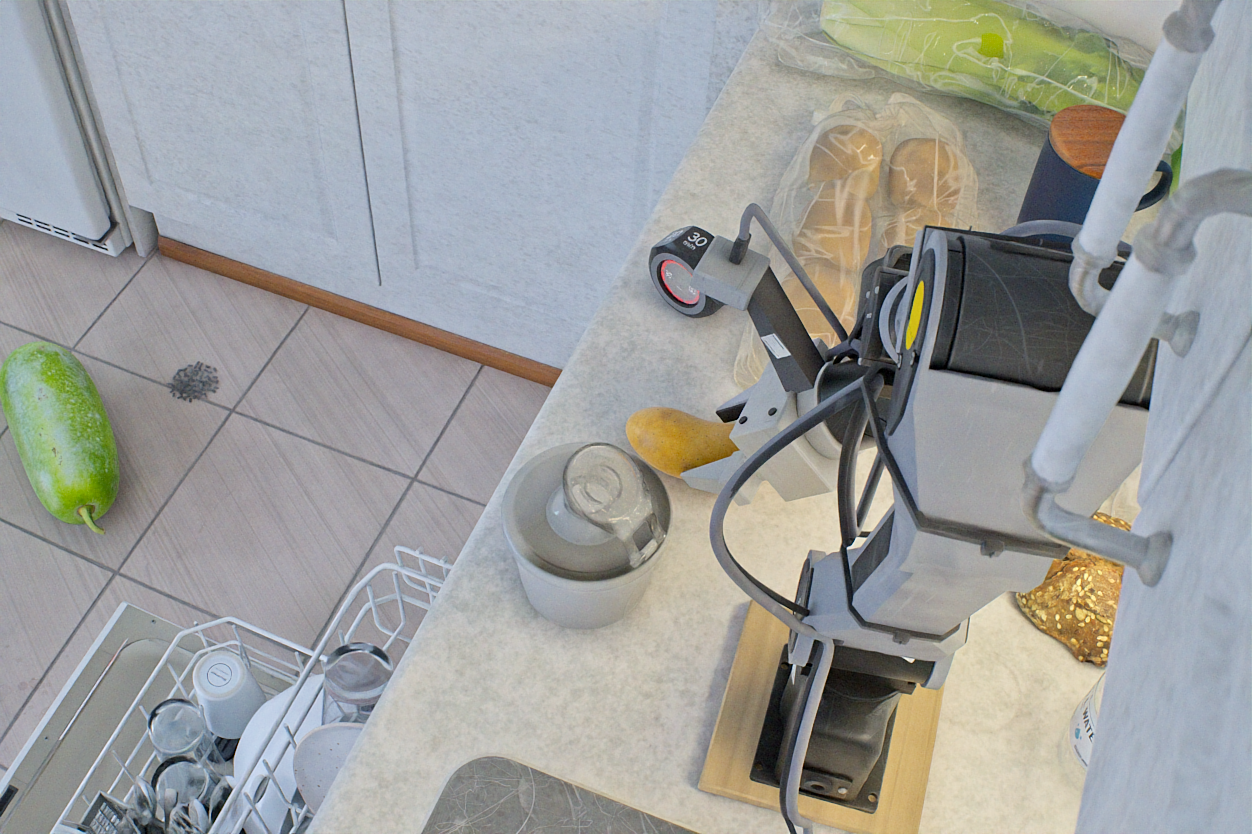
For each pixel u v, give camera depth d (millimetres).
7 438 1966
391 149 1734
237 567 1844
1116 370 217
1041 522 258
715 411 915
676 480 877
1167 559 251
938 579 461
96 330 2114
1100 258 286
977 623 816
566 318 1870
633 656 792
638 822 721
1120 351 213
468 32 1523
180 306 2155
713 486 816
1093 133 932
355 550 1873
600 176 1625
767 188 1066
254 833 1180
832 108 1137
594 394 920
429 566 1862
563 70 1514
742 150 1095
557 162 1635
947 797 741
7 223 2269
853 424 477
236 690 1302
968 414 392
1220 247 293
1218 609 214
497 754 747
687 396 923
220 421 2007
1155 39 1115
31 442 1804
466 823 717
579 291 1811
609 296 982
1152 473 294
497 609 809
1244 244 270
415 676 777
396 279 1953
